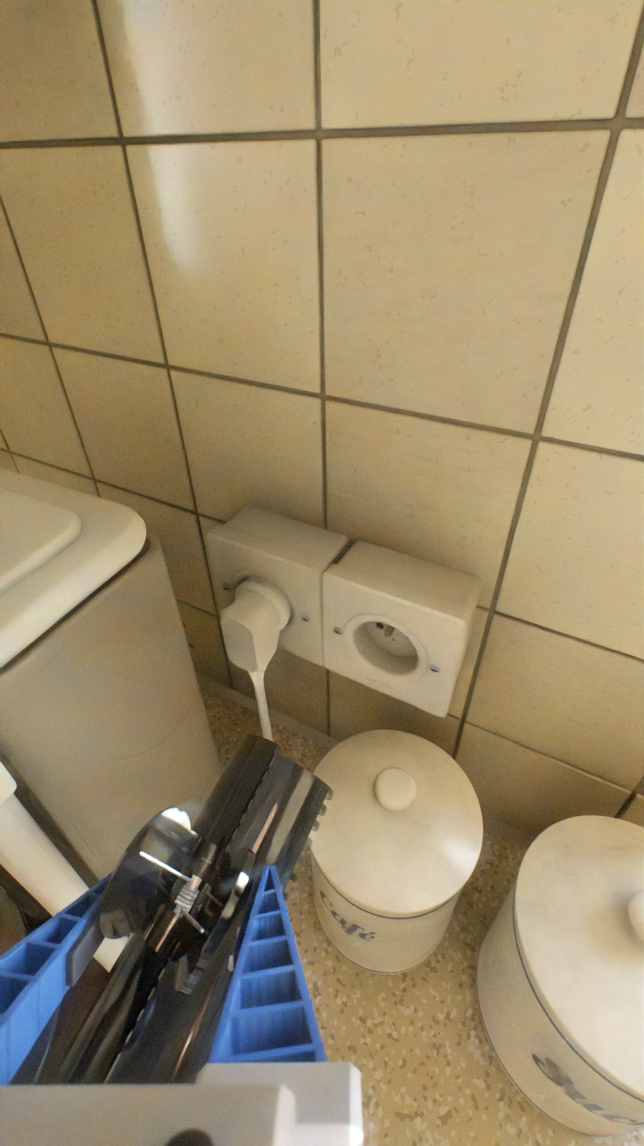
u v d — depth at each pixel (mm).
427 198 195
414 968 332
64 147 260
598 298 186
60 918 121
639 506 219
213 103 214
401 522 286
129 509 202
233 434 312
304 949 340
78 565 174
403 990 323
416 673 287
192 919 118
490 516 257
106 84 231
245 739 166
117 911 120
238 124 213
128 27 214
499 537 261
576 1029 210
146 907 123
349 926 293
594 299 187
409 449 258
